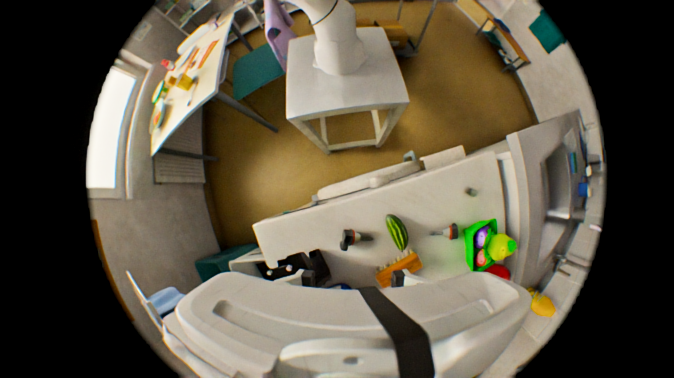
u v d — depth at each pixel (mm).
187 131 929
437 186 291
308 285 119
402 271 128
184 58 504
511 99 1057
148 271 299
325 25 261
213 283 65
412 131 1133
